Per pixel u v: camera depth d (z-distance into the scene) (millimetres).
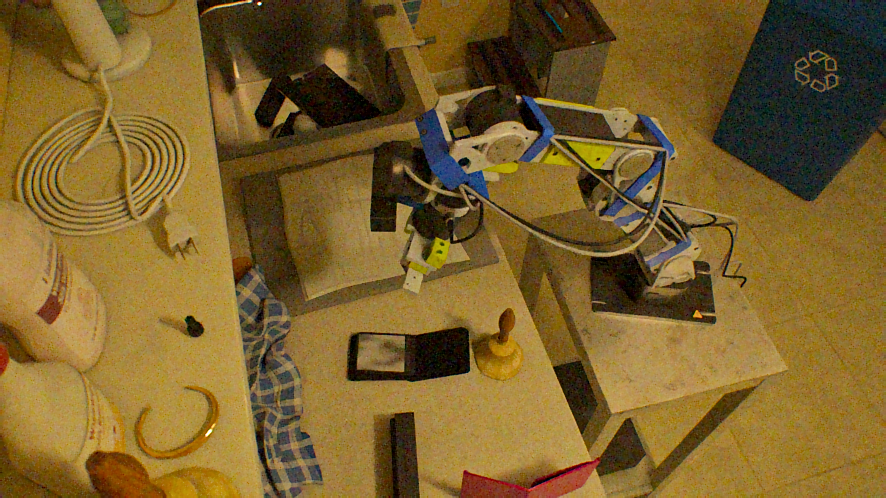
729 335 1136
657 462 1922
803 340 2146
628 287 1179
